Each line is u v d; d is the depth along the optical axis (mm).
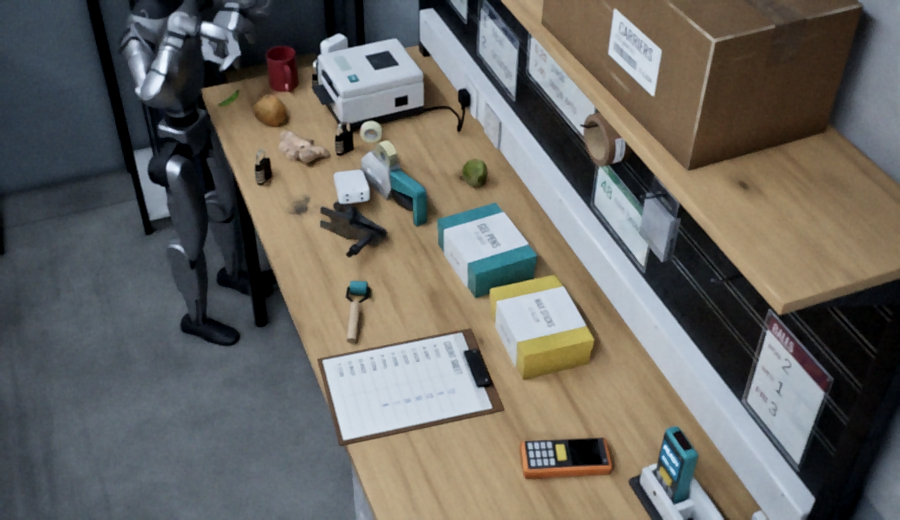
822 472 1684
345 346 2194
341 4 3995
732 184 1386
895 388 1467
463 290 2322
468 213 2401
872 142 1457
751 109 1379
